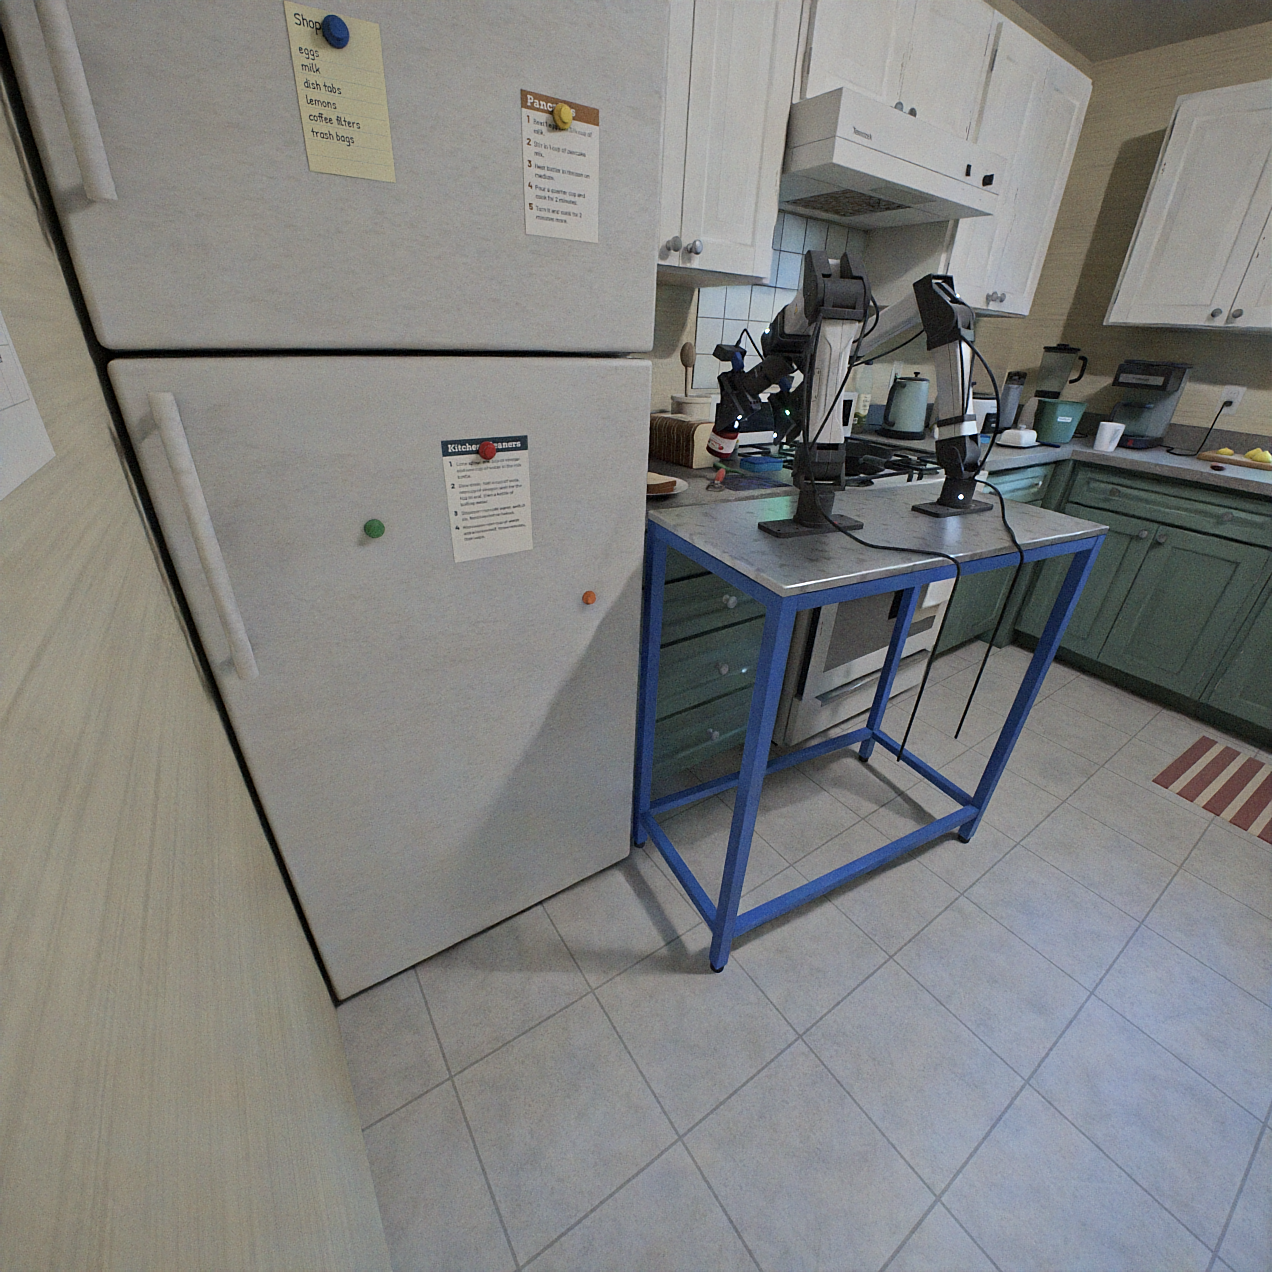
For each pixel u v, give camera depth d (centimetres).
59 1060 20.5
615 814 133.5
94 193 46.7
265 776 82.8
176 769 48.5
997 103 164.2
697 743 163.5
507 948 125.4
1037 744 197.2
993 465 186.5
